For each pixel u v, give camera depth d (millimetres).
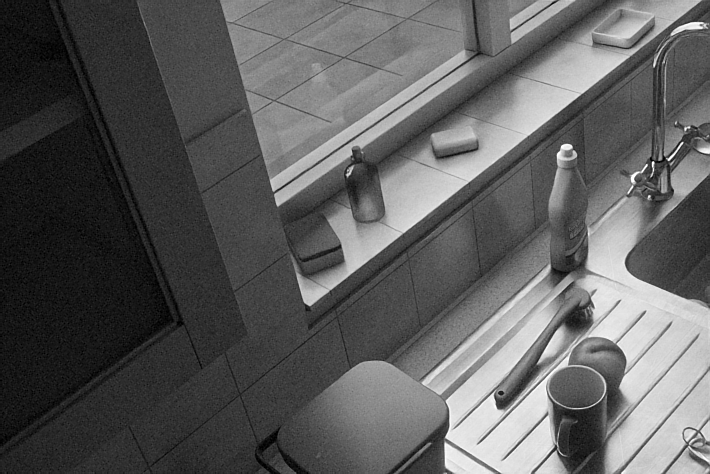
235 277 1146
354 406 1132
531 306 1474
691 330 1379
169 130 633
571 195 1437
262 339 1219
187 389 1153
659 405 1280
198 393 1169
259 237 1152
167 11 960
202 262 695
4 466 630
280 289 1211
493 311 1485
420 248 1397
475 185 1459
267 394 1263
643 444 1231
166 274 674
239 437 1252
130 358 682
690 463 1196
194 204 671
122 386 681
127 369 679
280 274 1201
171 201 655
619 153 1739
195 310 706
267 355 1236
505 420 1309
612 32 1721
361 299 1338
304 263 1306
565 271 1518
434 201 1405
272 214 1154
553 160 1581
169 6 960
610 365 1267
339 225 1401
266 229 1156
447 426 1099
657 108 1532
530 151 1529
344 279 1298
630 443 1238
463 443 1290
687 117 1821
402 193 1437
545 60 1690
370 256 1327
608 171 1724
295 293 1234
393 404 1123
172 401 1141
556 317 1397
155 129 625
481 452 1272
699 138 1741
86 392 663
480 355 1410
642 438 1241
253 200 1124
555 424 1221
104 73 583
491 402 1340
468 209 1452
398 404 1121
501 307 1483
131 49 591
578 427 1197
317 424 1120
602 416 1201
